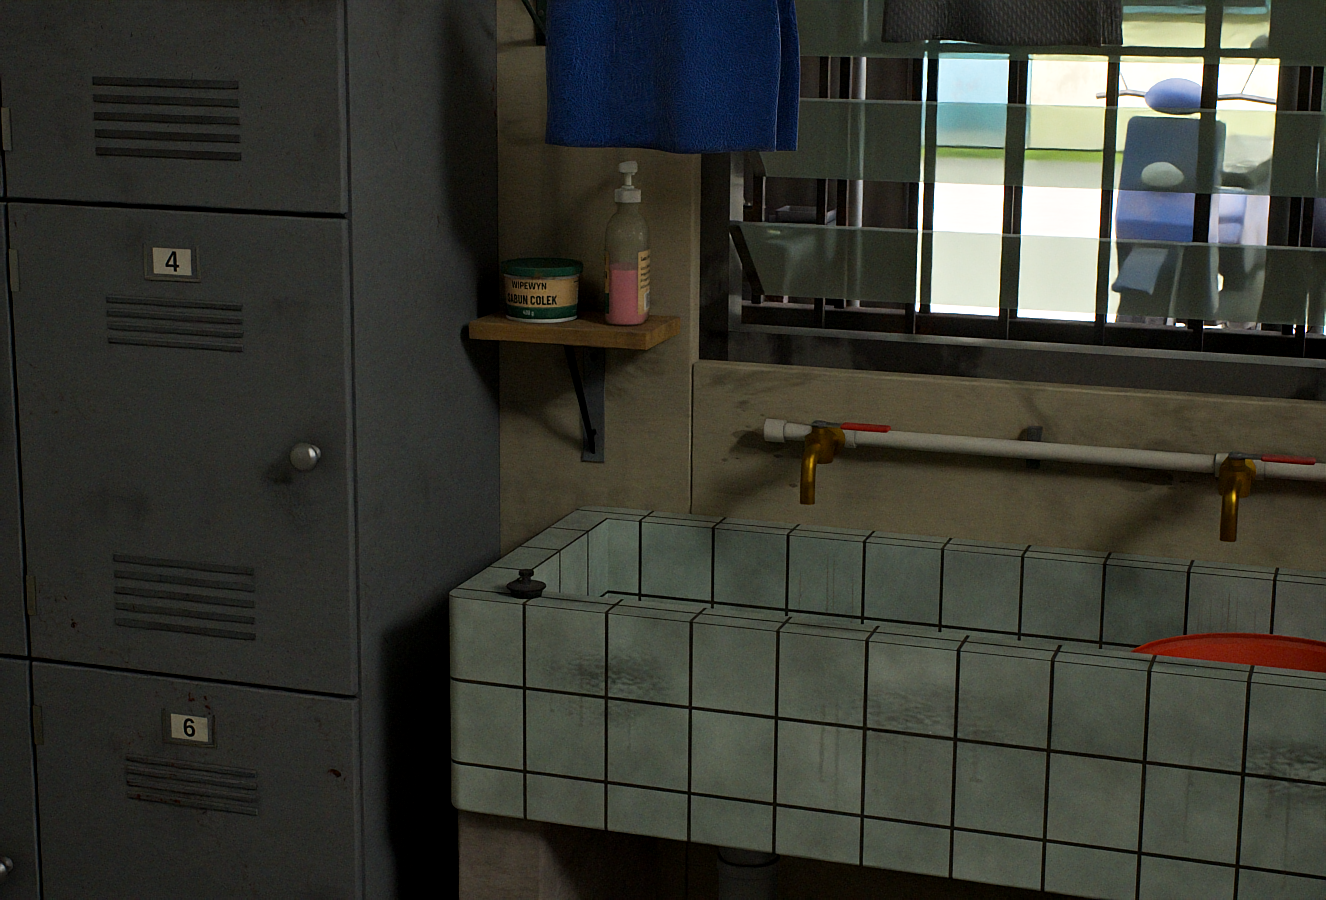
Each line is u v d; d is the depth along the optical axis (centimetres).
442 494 286.1
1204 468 269.9
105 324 267.3
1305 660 265.3
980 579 279.4
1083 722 236.6
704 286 292.8
